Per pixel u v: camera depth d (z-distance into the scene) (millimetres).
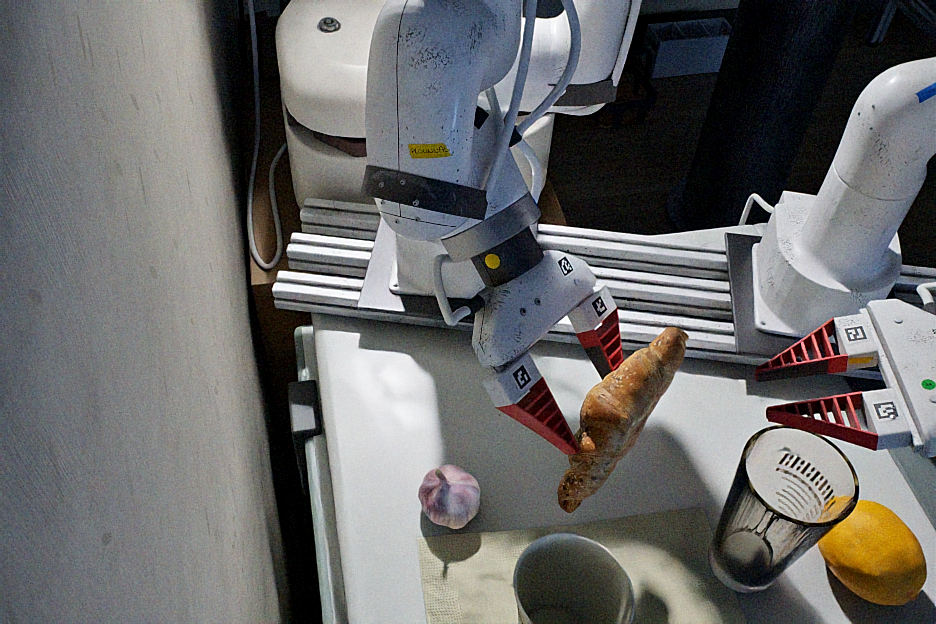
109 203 407
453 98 564
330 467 844
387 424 869
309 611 1576
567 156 2555
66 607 274
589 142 2602
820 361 682
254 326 1202
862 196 804
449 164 584
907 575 723
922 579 732
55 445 284
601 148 2586
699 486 838
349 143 1005
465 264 897
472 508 780
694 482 840
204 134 866
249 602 748
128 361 404
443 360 924
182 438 522
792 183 2516
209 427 641
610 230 2358
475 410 885
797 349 702
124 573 349
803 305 891
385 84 572
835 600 769
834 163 825
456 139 577
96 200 382
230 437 763
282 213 1184
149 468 420
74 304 327
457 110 569
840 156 812
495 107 656
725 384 919
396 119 579
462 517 776
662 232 2361
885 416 635
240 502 775
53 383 290
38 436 268
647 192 2465
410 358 924
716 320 976
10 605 230
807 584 777
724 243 1058
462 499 776
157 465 440
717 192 2227
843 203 822
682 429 880
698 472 848
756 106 2018
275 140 1285
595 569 693
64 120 346
